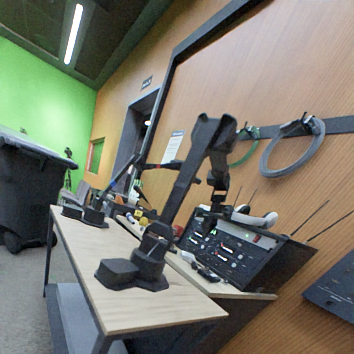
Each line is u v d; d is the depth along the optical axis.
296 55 0.874
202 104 1.389
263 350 0.940
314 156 0.798
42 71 3.874
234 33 1.175
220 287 0.728
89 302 0.439
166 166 0.946
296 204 0.847
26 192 1.669
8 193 1.585
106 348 0.384
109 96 3.492
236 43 1.159
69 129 4.603
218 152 0.466
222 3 1.269
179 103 1.631
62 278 1.834
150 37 2.164
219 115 1.247
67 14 2.393
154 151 1.965
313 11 0.825
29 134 4.425
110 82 3.478
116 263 0.500
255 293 0.797
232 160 1.145
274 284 0.816
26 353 1.048
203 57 1.402
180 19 1.675
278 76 0.938
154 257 0.546
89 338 0.976
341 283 0.673
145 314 0.426
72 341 0.926
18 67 3.741
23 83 3.895
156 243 0.530
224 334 0.986
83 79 3.981
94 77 3.792
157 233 0.521
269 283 0.793
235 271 0.793
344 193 0.714
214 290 0.677
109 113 3.442
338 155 0.733
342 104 0.730
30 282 1.620
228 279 0.810
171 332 0.847
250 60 1.073
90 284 0.464
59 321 1.142
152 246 0.541
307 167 0.818
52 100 4.189
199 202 1.369
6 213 1.693
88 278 0.487
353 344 0.676
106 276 0.472
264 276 0.738
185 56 1.589
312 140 0.807
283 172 0.863
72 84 4.131
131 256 0.563
